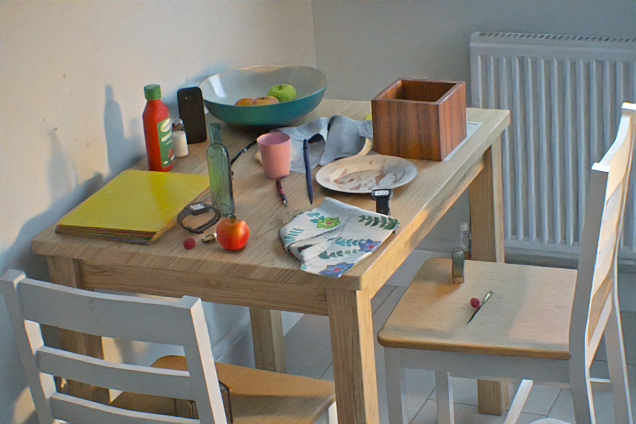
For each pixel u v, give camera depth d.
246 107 3.349
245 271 2.803
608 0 3.846
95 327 2.548
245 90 3.602
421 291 3.310
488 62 3.949
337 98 4.258
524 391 3.404
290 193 3.097
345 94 4.243
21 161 2.987
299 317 4.247
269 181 3.167
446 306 3.234
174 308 2.472
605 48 3.817
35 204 3.043
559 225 4.052
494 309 3.204
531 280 3.319
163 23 3.448
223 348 3.834
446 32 4.053
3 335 2.981
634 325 4.065
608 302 3.284
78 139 3.167
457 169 3.151
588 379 3.041
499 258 3.552
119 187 3.135
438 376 3.537
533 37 3.929
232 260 2.815
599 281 3.050
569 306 3.190
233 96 3.583
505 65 3.940
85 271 3.005
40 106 3.030
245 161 3.287
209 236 2.891
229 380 3.009
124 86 3.317
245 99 3.520
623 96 3.847
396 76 4.160
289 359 4.038
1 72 2.901
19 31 2.943
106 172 3.279
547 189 4.028
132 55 3.336
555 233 4.060
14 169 2.967
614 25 3.865
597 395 3.744
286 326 4.171
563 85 3.897
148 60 3.401
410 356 3.140
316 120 3.402
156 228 2.921
